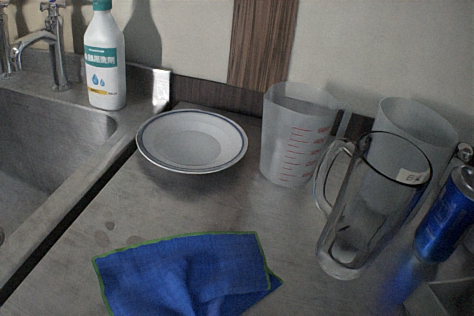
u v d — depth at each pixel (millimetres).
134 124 532
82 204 389
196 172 397
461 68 365
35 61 692
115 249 309
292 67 499
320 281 280
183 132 502
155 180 416
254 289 266
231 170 438
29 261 300
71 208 367
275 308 258
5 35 639
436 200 268
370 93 461
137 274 288
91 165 436
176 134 497
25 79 681
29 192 761
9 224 661
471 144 404
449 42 359
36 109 634
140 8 551
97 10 483
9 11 674
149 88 606
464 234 228
